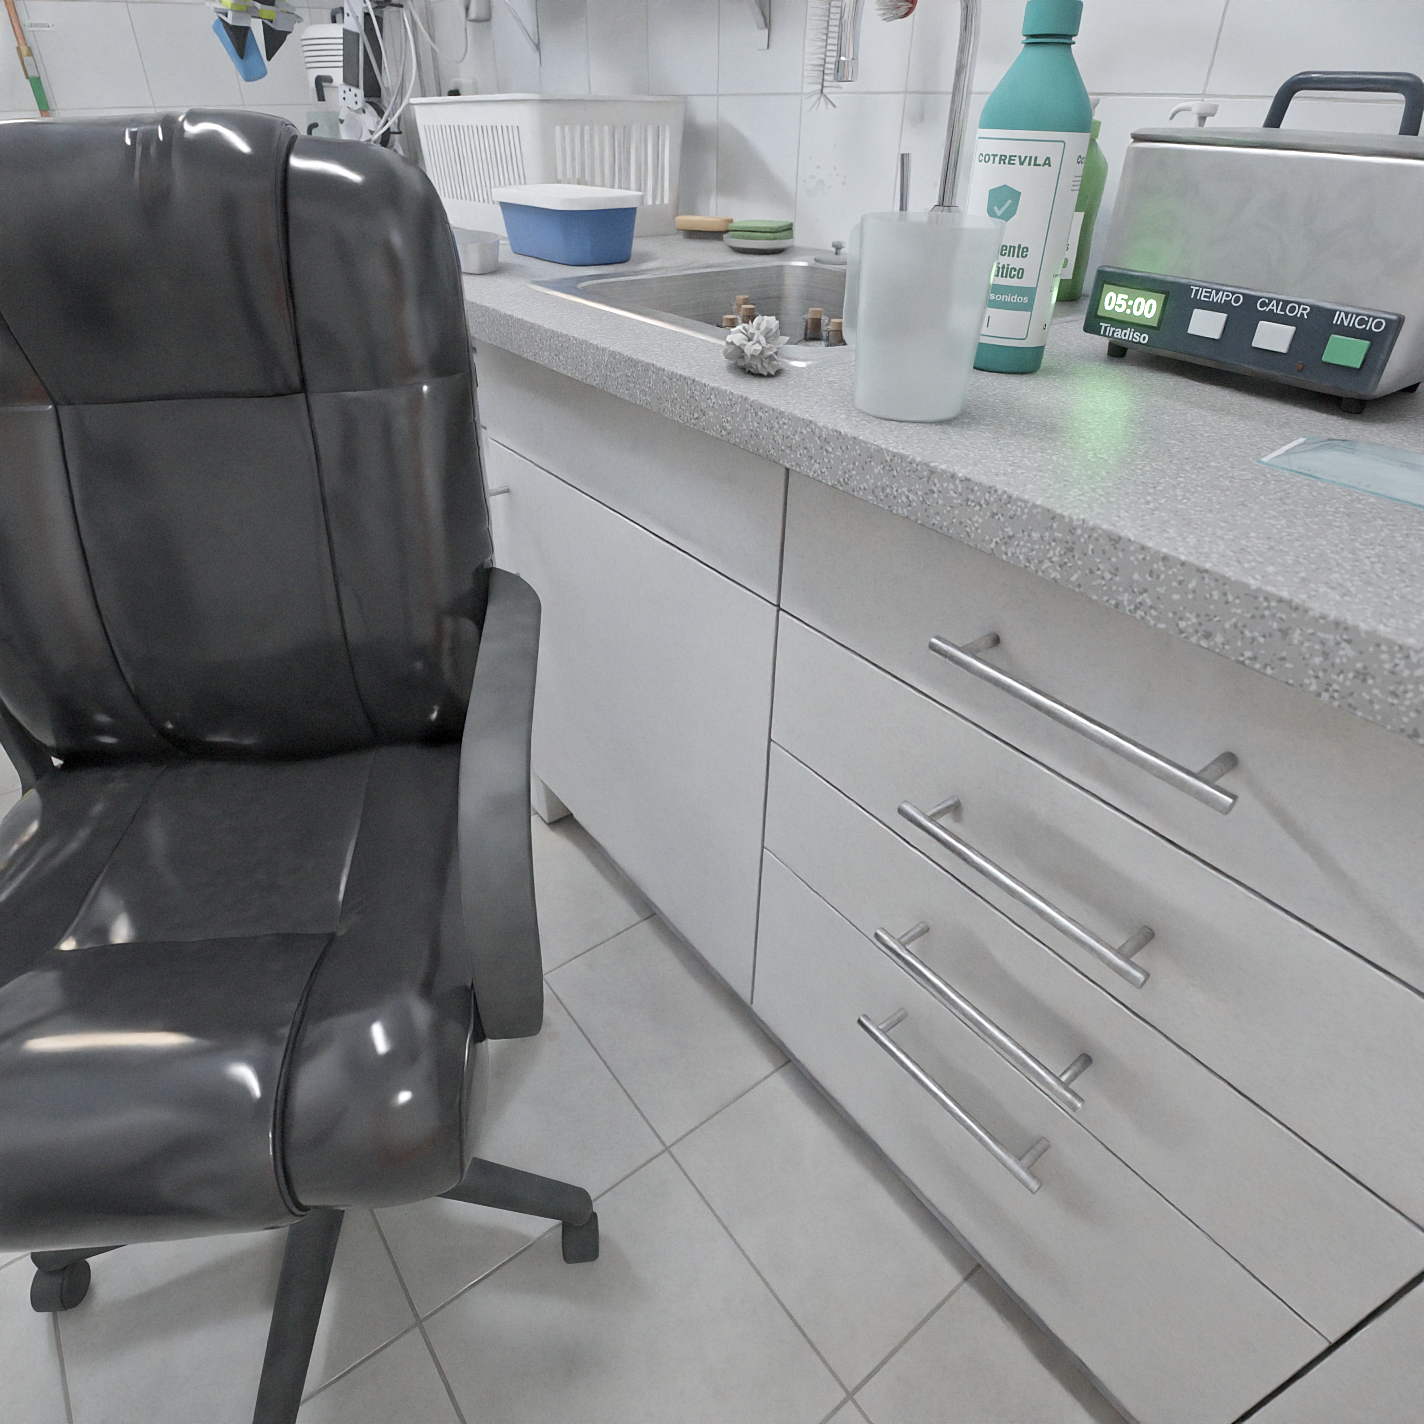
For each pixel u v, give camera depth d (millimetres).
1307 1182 509
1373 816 410
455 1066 599
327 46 1875
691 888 1098
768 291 1185
